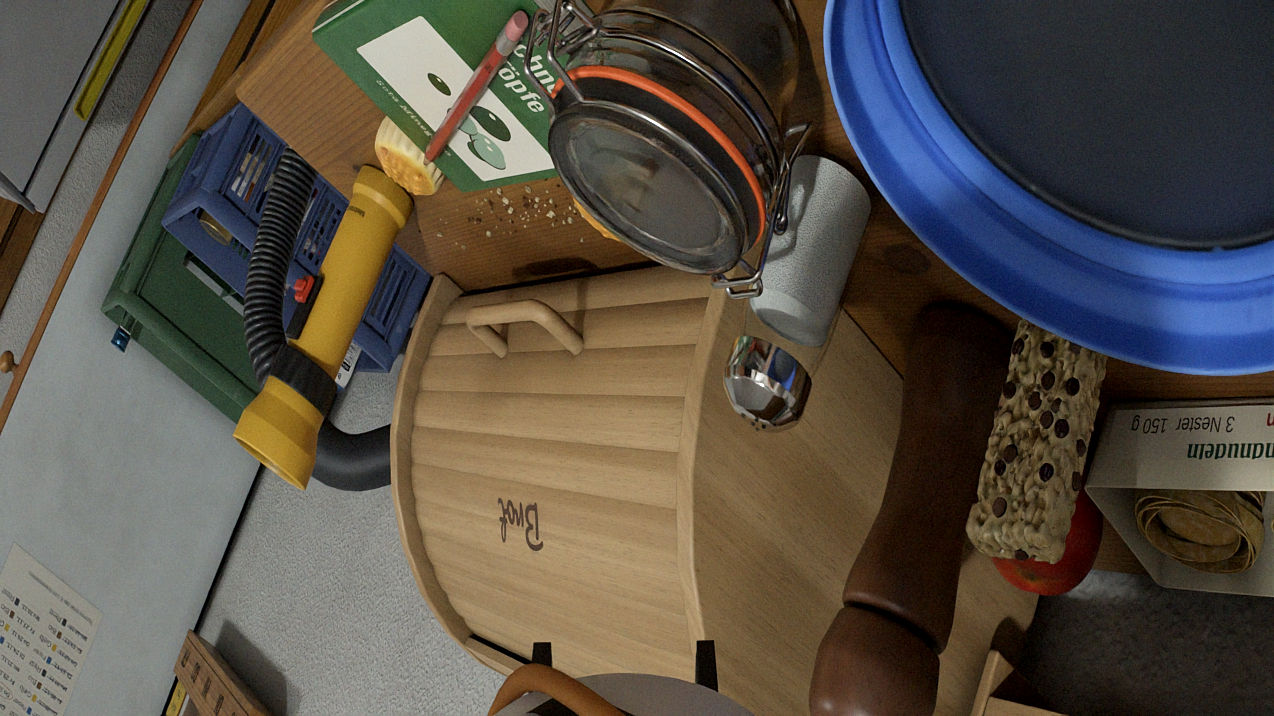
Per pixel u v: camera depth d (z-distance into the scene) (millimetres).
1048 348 392
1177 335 339
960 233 367
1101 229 354
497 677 1078
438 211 687
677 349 507
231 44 2009
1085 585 601
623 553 529
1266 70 259
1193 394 405
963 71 336
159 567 1957
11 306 2283
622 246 587
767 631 481
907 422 457
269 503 1969
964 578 561
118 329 1852
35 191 1613
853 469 513
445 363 728
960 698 559
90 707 1868
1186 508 405
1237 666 498
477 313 627
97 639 1882
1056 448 371
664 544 495
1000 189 361
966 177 365
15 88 1556
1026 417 390
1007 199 361
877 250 457
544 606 621
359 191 681
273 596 1731
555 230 616
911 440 450
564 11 337
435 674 1182
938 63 341
